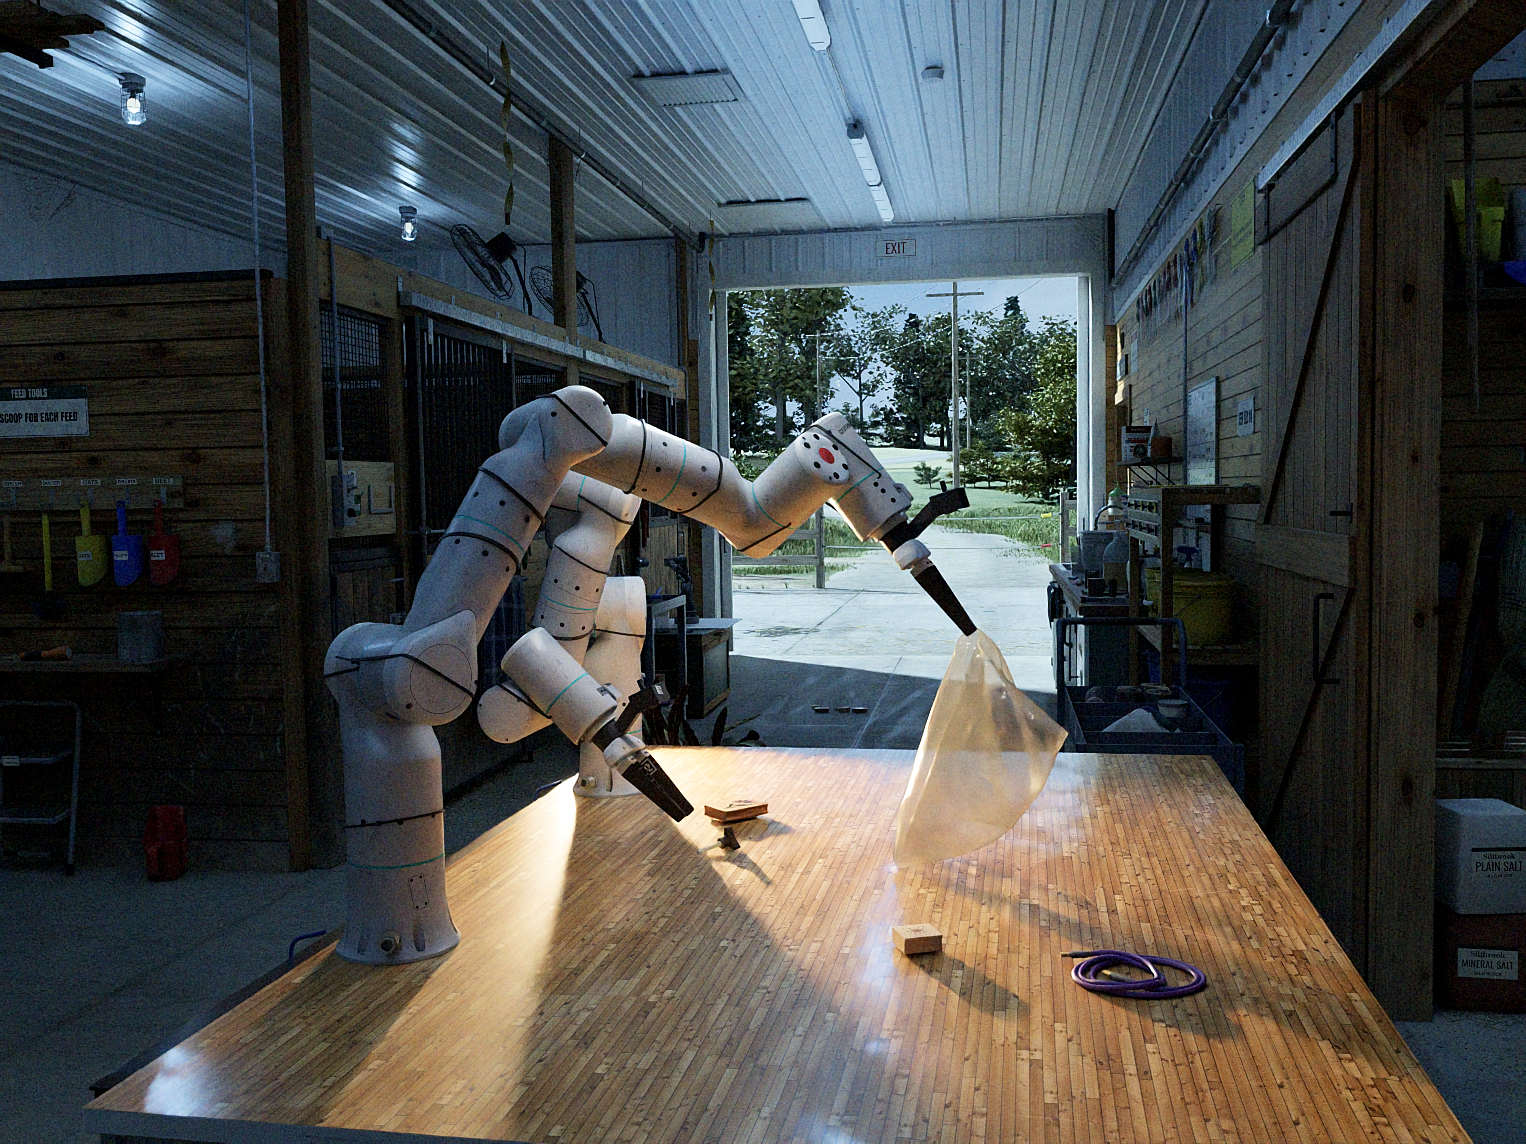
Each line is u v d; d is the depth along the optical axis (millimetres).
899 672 10763
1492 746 4226
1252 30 5225
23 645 5435
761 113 7879
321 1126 1282
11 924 4718
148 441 5287
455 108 7708
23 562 5410
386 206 10255
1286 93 4664
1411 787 3621
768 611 16376
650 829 2385
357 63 6832
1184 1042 1438
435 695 1677
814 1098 1321
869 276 11443
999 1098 1314
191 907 4879
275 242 11660
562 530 2419
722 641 9310
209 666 5310
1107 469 11264
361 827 1730
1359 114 3532
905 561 2040
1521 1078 3304
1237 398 5675
